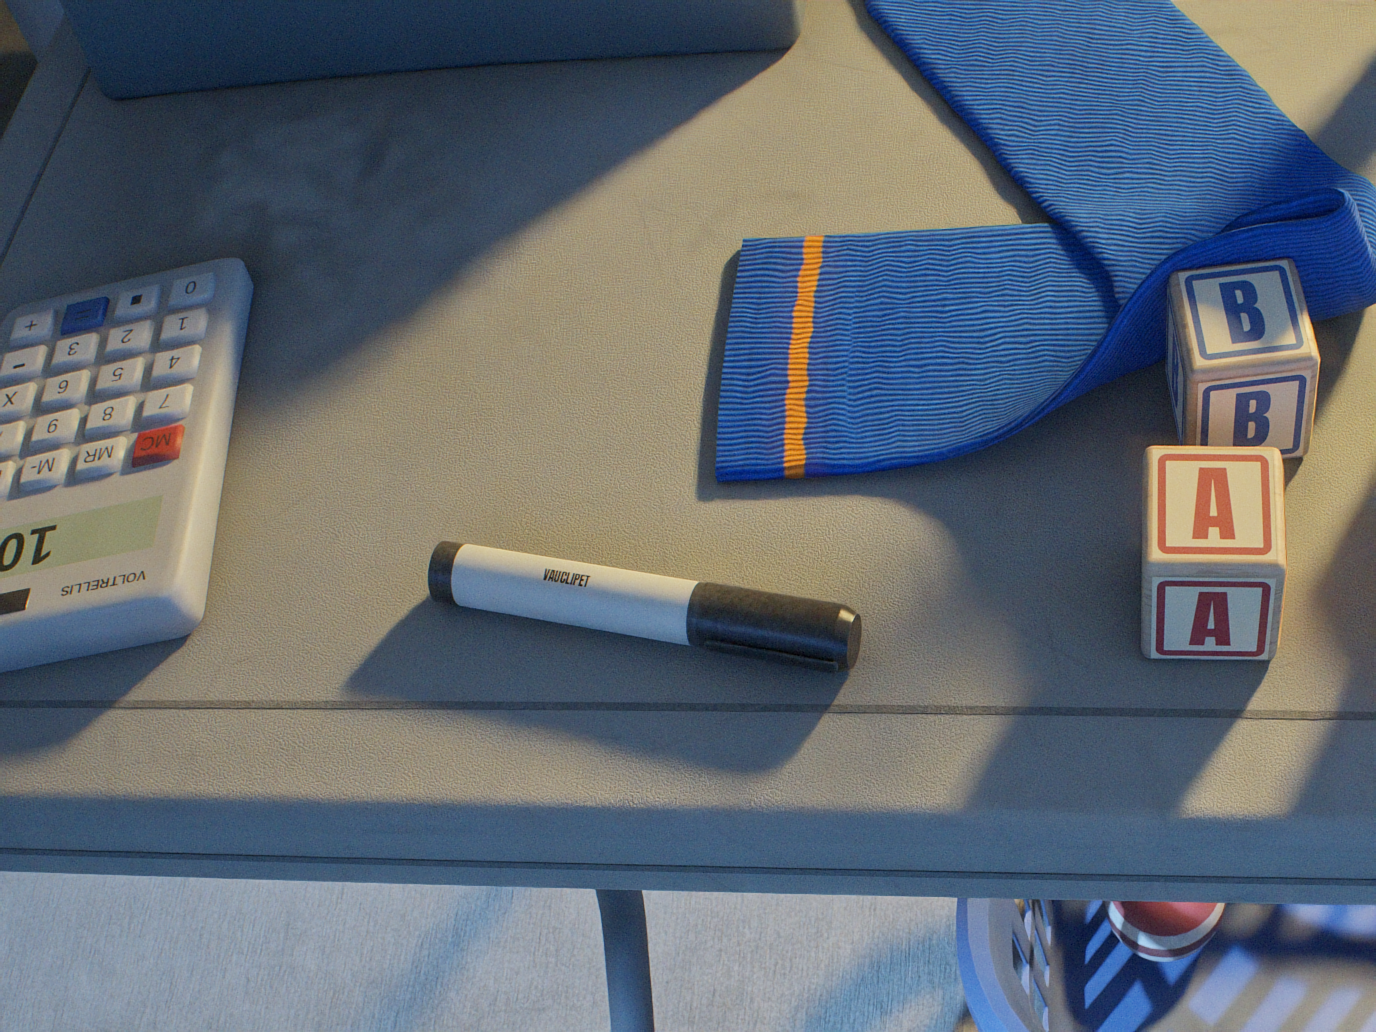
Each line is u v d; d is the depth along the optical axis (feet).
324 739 1.705
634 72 2.136
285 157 2.115
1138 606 1.718
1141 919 4.013
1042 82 2.058
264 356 1.955
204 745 1.712
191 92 2.196
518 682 1.721
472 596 1.728
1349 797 1.609
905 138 2.045
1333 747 1.634
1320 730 1.643
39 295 2.040
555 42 2.124
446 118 2.123
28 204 2.124
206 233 2.062
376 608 1.775
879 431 1.821
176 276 1.972
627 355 1.912
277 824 1.686
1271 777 1.623
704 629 1.680
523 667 1.729
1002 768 1.644
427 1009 4.284
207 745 1.711
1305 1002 4.144
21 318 1.951
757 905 4.364
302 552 1.816
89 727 1.732
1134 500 1.778
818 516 1.792
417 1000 4.297
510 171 2.067
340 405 1.909
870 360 1.867
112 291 1.970
